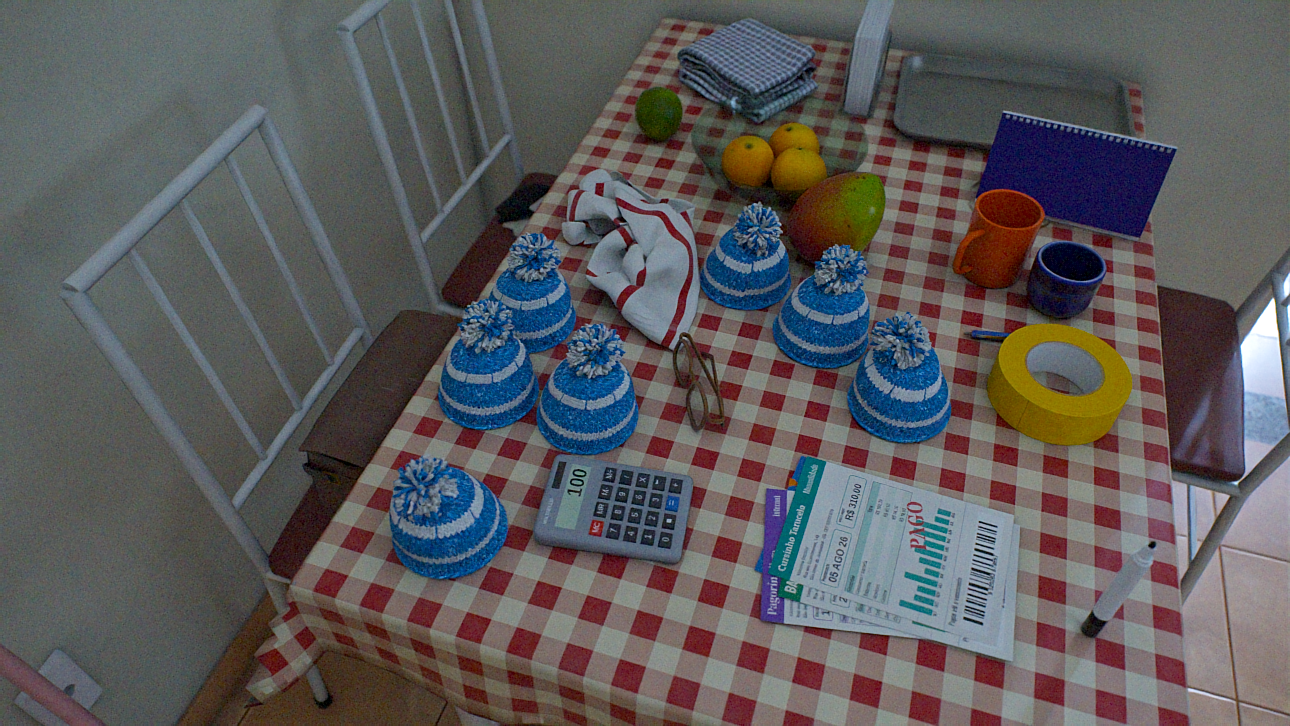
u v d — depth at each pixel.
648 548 0.870
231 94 1.277
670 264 1.093
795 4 1.572
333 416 1.127
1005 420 0.988
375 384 1.158
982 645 0.809
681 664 0.806
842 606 0.838
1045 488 0.928
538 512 0.894
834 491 0.924
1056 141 1.173
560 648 0.817
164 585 1.370
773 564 0.868
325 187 1.534
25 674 0.988
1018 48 1.507
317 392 1.301
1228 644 1.619
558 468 0.929
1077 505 0.913
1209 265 1.674
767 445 0.970
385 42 1.355
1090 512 0.908
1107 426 0.958
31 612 1.144
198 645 1.480
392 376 1.167
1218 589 1.693
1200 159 1.542
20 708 1.161
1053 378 1.030
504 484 0.941
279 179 1.416
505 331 0.966
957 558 0.870
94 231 1.108
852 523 0.898
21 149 0.993
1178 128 1.517
